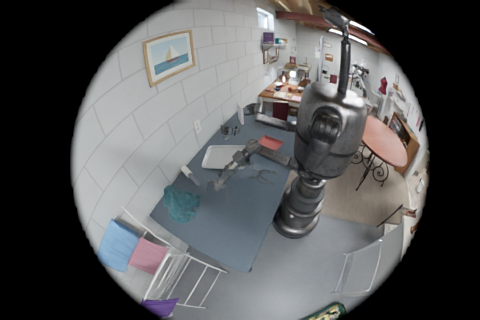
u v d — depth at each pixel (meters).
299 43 3.863
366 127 1.527
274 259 1.314
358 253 1.088
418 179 1.603
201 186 1.009
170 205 0.792
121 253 0.485
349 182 1.879
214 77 1.129
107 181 0.504
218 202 0.923
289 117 1.556
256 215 0.856
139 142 0.688
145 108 0.655
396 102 2.055
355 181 1.878
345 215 1.552
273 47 2.127
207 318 0.781
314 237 1.432
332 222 1.521
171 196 0.786
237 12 0.906
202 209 0.891
